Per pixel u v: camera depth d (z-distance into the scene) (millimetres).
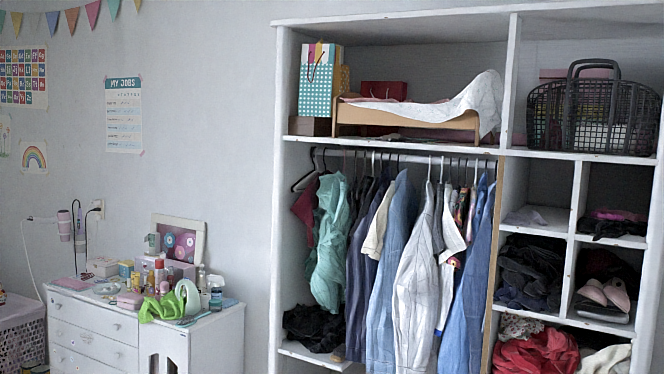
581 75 1596
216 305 2416
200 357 2328
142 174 2880
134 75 2836
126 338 2450
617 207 1731
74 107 3115
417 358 1657
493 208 1555
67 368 2711
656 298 1293
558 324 1858
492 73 1565
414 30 1725
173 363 2464
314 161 2053
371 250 1704
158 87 2755
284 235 1865
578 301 1488
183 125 2693
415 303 1651
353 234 1758
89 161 3094
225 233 2624
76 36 3044
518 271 1450
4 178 3563
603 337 1623
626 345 1351
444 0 1974
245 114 2489
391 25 1653
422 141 1682
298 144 1939
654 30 1535
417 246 1654
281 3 2330
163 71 2726
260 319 2566
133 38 2812
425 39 1902
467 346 1567
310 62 1774
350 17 1602
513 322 1578
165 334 2314
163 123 2762
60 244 3317
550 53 1786
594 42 1717
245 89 2475
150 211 2877
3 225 3627
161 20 2699
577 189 1360
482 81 1500
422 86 2020
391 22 1603
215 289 2694
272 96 2403
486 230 1550
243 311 2573
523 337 1513
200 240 2675
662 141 1255
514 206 1657
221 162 2591
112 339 2503
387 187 1809
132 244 2977
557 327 1861
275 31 2360
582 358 1454
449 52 1956
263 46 2401
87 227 3003
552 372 1449
